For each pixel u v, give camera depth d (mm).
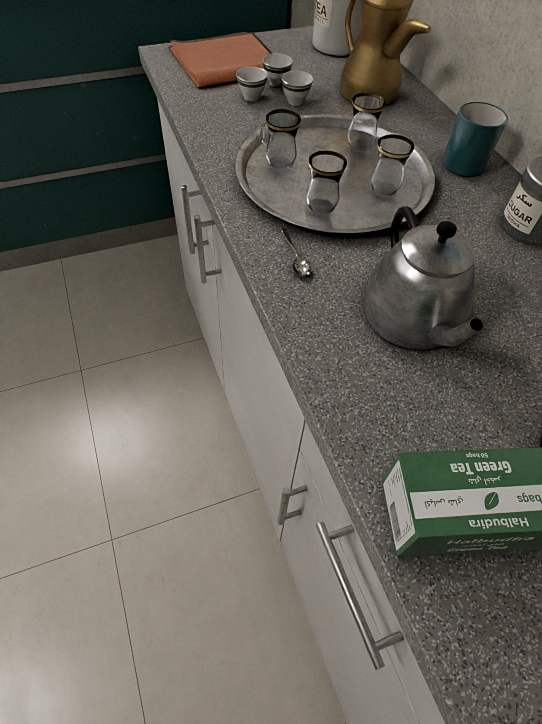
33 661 1173
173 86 993
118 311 1810
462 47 915
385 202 794
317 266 709
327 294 678
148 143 1693
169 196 1890
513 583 469
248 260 711
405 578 468
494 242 754
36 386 1612
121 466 1463
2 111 1455
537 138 815
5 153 1552
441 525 424
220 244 934
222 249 929
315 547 859
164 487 1431
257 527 1375
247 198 793
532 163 709
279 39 1137
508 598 461
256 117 937
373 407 576
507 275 713
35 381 1623
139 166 1748
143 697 1140
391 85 945
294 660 1194
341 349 624
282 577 1302
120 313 1805
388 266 587
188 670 1174
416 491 441
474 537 429
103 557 1314
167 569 1302
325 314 656
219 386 1638
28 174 1631
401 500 459
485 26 853
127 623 1226
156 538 1347
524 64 800
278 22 1531
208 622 1234
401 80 969
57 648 1190
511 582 470
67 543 1331
